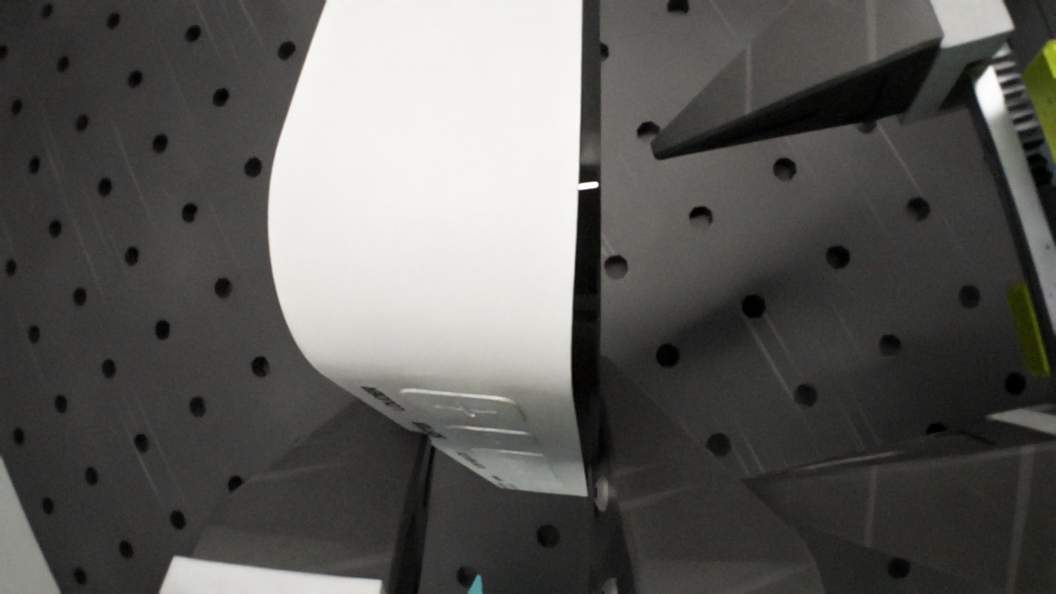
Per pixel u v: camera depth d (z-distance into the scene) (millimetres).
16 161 341
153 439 320
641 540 74
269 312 313
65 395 329
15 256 338
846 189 280
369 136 51
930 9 95
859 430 275
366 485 77
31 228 337
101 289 328
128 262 329
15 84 344
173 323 320
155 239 324
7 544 308
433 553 298
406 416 78
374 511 73
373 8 58
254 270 315
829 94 109
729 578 70
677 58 292
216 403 315
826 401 278
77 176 333
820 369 278
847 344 277
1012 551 85
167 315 321
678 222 289
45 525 329
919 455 99
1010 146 106
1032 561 83
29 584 308
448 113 51
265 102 318
